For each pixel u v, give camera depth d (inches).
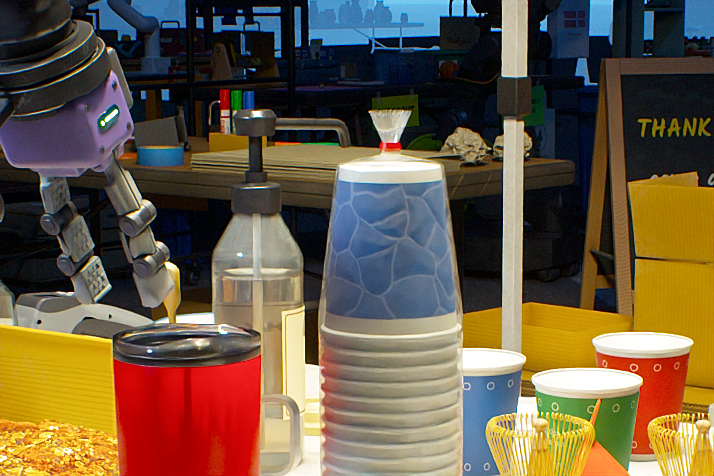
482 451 59.69
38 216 297.09
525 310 159.50
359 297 43.26
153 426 44.63
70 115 40.79
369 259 43.09
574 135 616.41
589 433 47.94
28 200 428.22
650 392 62.14
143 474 45.03
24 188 407.84
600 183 248.99
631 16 392.47
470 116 311.97
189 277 302.48
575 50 366.97
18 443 53.37
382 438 43.63
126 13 403.48
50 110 40.79
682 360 62.37
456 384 44.65
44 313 77.47
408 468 43.79
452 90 315.83
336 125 62.99
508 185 124.22
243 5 495.45
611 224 252.04
